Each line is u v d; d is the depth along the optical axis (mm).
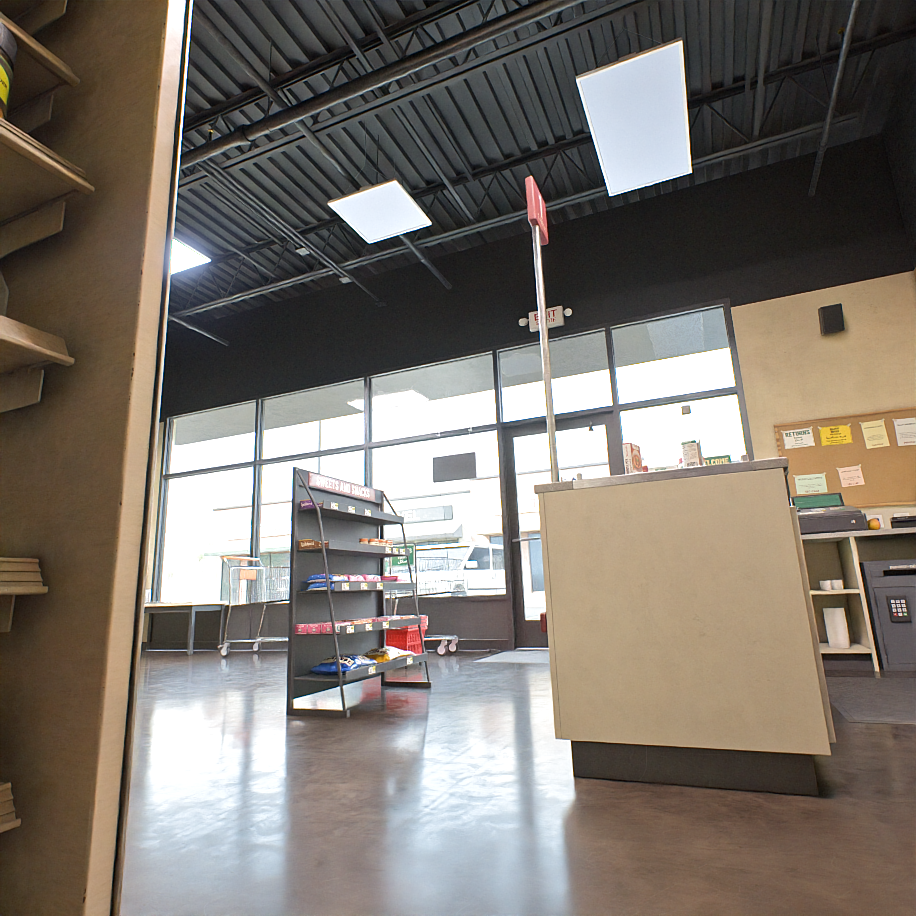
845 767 1700
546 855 1212
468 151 5132
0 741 569
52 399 642
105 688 532
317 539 3207
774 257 5201
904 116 4543
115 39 735
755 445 4968
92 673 538
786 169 5308
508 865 1174
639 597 1723
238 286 7175
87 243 673
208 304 6398
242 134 3871
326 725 2541
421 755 2005
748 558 1631
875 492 4556
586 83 3598
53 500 608
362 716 2703
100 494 581
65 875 504
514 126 4876
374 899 1062
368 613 3573
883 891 1021
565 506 1863
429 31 4025
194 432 9224
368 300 6919
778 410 4950
